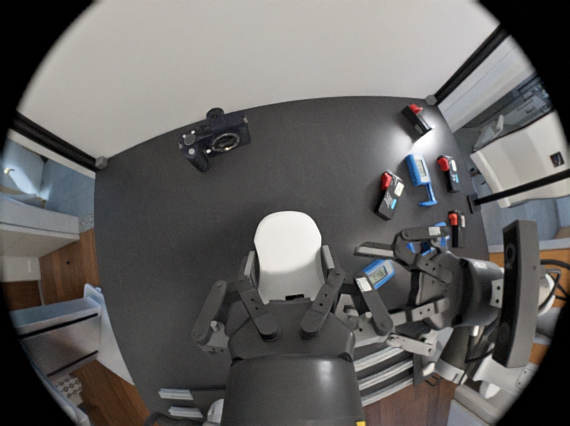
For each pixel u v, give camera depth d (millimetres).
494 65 403
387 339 144
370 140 448
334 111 457
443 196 438
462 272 143
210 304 134
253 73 338
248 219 406
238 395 63
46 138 200
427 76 381
